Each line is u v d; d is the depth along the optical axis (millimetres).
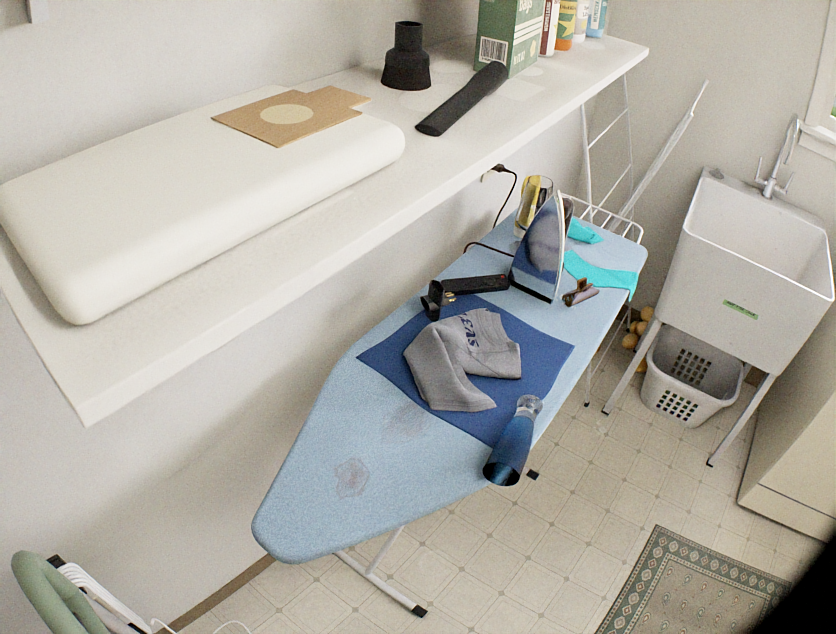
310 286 389
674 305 1412
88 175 413
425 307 1003
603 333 966
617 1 1714
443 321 978
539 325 993
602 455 1596
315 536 629
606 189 2048
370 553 1346
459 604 1176
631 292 1097
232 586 1183
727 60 1486
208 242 366
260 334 871
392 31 838
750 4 1338
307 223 430
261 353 892
